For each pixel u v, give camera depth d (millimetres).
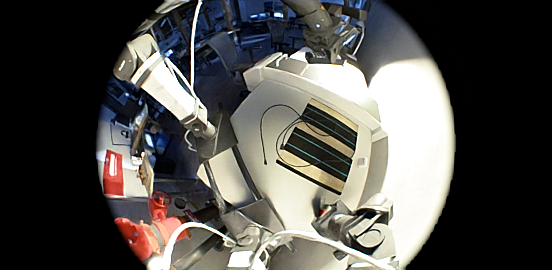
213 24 4000
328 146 354
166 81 88
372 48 419
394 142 245
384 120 308
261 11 3104
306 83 388
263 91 447
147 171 260
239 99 1381
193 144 1159
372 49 424
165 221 170
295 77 386
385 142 309
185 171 1030
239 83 877
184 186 959
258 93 443
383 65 314
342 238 87
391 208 64
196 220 351
